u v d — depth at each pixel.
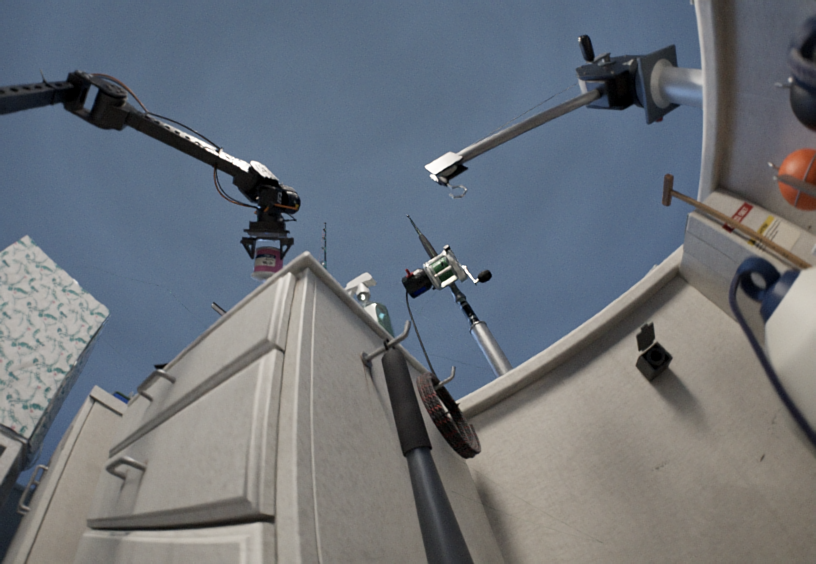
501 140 0.562
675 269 0.463
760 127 0.210
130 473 0.220
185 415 0.236
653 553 0.208
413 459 0.225
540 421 0.465
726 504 0.185
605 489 0.321
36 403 0.492
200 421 0.212
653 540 0.222
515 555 0.316
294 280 0.345
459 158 0.557
